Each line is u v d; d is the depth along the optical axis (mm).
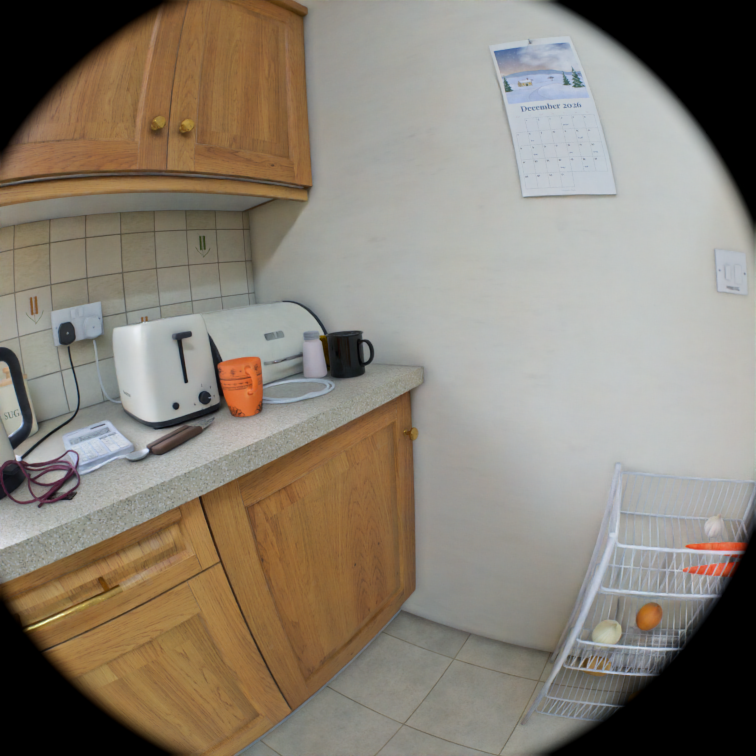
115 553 391
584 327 680
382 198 886
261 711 580
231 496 548
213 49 631
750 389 445
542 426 783
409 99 760
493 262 768
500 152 682
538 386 771
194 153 680
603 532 682
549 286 706
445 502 987
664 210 503
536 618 873
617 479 649
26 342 648
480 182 732
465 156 732
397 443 938
